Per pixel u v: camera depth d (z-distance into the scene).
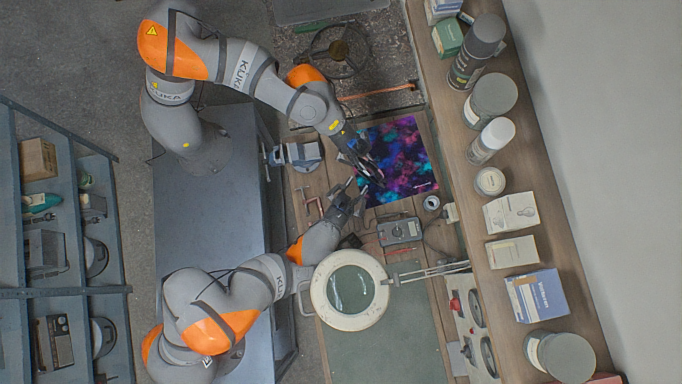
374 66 1.920
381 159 1.817
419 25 1.026
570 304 0.904
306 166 1.780
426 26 1.026
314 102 1.180
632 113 0.690
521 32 0.979
